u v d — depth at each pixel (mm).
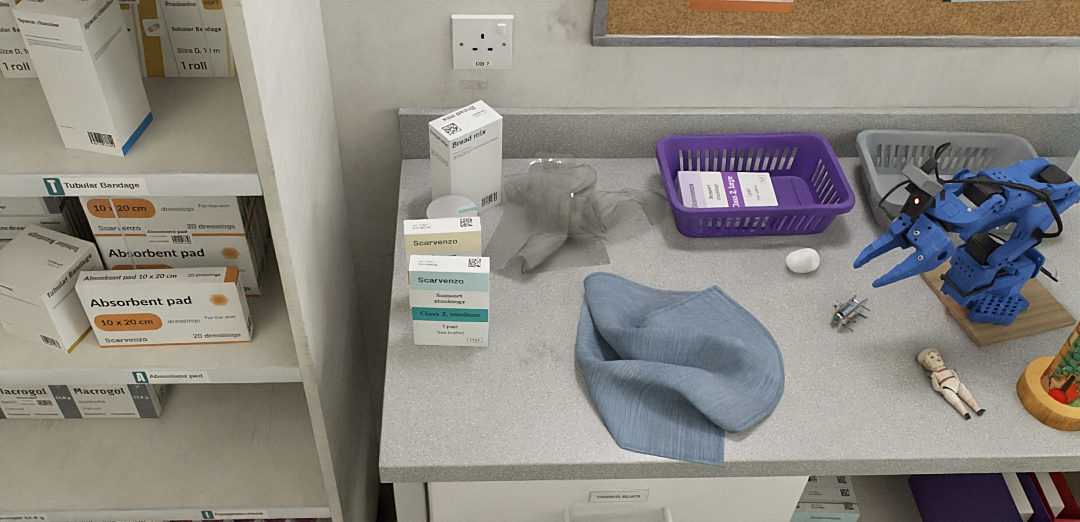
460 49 1430
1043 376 1223
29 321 1286
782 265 1407
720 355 1244
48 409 1647
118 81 1044
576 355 1278
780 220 1417
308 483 1587
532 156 1565
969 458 1180
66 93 1031
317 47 1353
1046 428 1211
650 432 1191
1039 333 1324
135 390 1615
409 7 1389
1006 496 1615
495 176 1442
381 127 1539
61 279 1255
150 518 1558
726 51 1459
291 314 1221
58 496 1560
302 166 1227
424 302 1225
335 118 1523
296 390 1721
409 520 1297
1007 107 1546
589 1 1391
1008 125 1552
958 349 1300
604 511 1245
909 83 1512
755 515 1265
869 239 1451
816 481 1816
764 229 1433
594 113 1510
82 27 966
